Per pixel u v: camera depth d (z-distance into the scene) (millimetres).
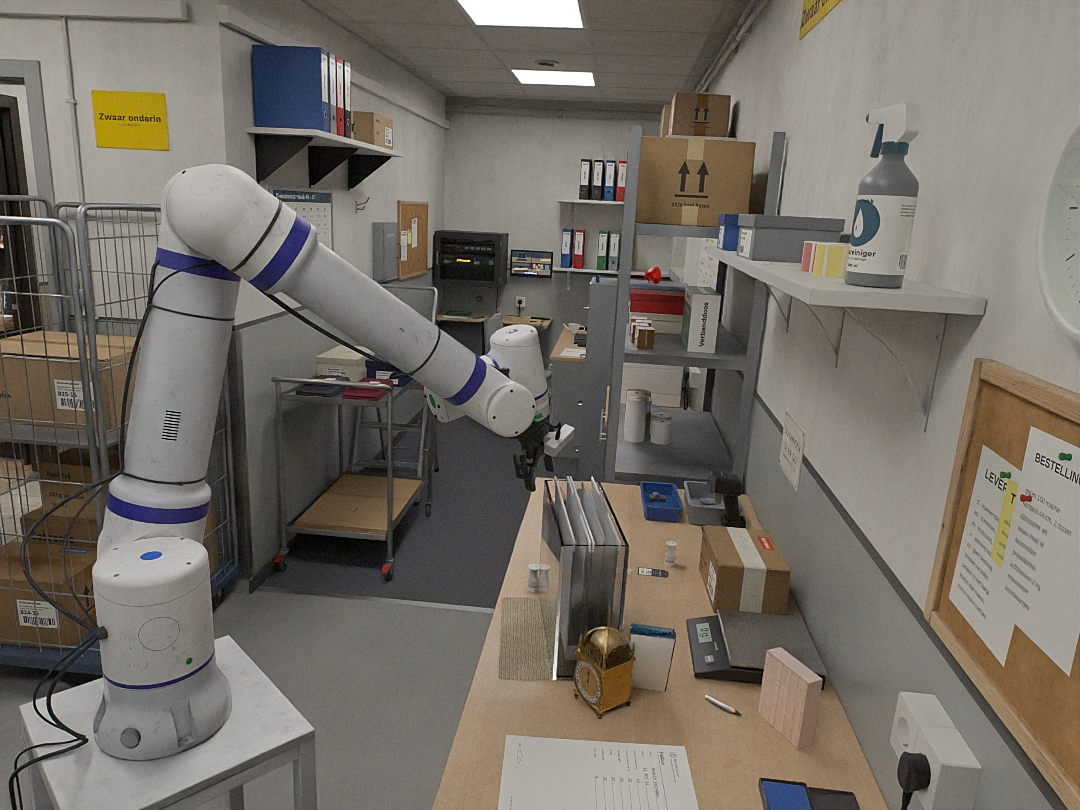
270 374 3470
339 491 4072
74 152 2982
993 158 977
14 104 4216
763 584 1661
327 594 3450
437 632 3195
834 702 1395
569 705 1348
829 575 1525
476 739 1250
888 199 1004
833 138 1736
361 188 4498
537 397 1568
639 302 2827
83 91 2934
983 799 886
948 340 1068
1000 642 848
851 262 1054
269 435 3507
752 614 1601
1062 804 741
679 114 3274
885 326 1318
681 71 4764
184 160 2961
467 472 5112
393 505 3923
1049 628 758
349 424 4596
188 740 1155
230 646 1418
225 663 1366
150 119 2931
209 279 1192
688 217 2362
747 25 2963
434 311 4592
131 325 3156
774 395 2148
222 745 1164
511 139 6444
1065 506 747
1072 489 738
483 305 6825
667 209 2363
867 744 1256
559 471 5224
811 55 2009
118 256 3087
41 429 2542
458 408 1476
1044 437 791
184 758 1133
